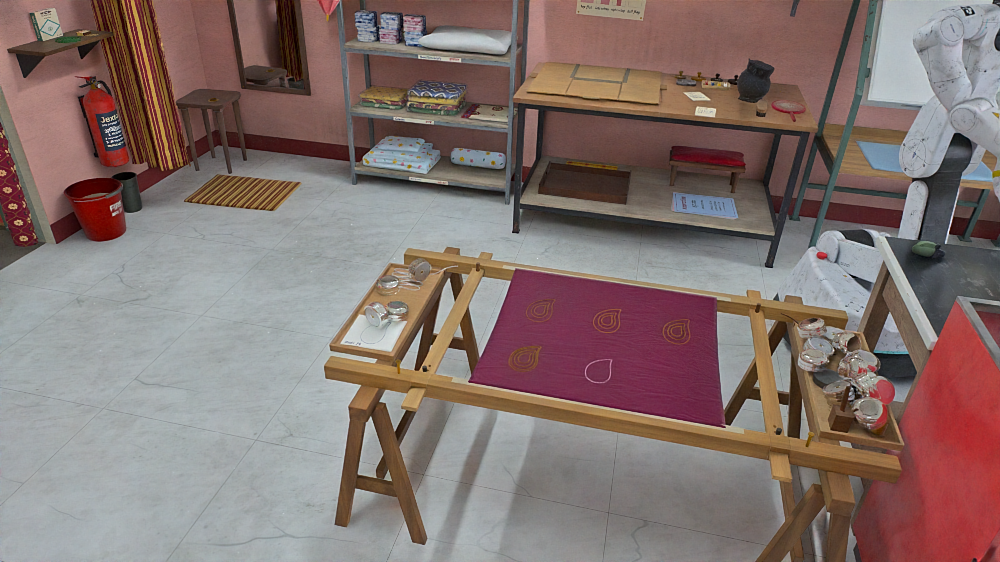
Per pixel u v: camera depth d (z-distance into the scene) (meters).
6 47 3.067
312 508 2.144
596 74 3.663
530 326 1.983
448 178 4.036
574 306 2.073
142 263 3.358
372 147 4.395
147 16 3.376
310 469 2.278
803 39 3.536
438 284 2.222
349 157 4.508
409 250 2.321
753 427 2.505
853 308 2.505
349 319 2.012
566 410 1.679
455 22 3.903
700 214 3.535
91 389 2.579
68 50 3.392
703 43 3.657
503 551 2.031
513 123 4.129
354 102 4.300
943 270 2.010
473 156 4.145
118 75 3.530
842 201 3.911
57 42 3.188
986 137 2.015
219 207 3.897
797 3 3.392
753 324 2.038
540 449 2.383
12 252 3.412
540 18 3.784
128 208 3.791
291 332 2.916
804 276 2.827
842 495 1.531
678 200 3.666
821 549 2.068
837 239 2.791
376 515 2.128
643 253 3.582
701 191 3.785
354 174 4.167
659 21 3.652
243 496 2.176
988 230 3.806
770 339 2.239
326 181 4.241
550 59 3.885
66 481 2.207
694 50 3.685
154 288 3.173
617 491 2.235
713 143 3.913
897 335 2.489
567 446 2.399
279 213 3.855
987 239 3.827
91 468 2.255
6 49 3.069
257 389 2.605
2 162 3.151
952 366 1.591
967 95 2.083
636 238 3.721
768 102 3.374
